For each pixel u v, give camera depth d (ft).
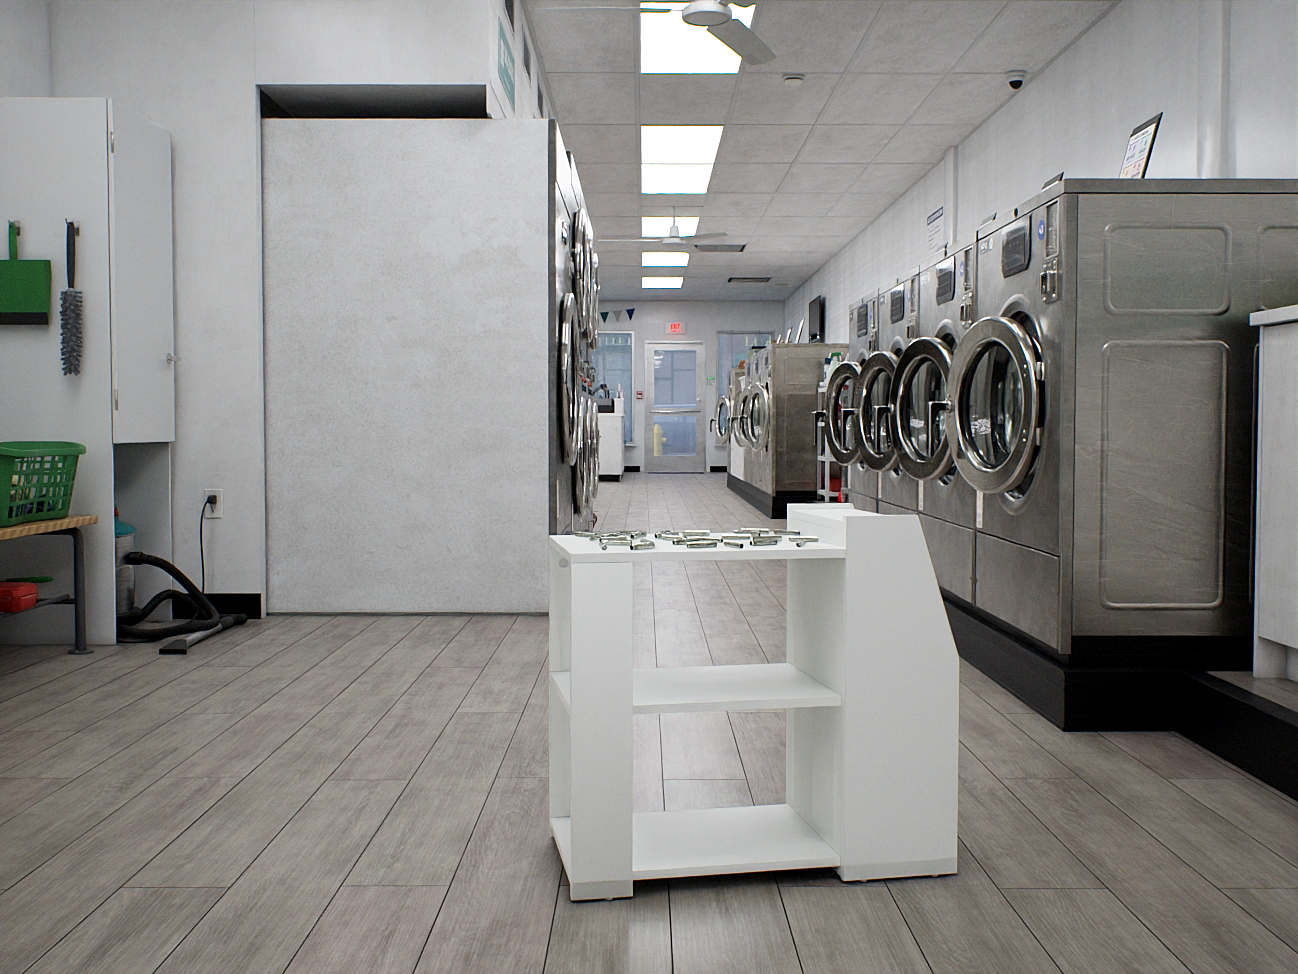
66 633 13.902
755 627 15.124
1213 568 10.063
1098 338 9.988
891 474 16.831
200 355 15.649
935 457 13.557
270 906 6.341
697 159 30.820
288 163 15.823
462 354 15.924
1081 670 9.984
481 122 15.811
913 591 6.654
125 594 14.618
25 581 12.919
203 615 15.471
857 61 22.575
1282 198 9.949
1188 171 16.960
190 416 15.678
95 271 13.747
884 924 6.115
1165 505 10.042
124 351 14.002
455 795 8.246
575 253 19.511
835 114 26.419
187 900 6.420
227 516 15.729
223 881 6.688
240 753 9.300
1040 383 10.496
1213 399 10.010
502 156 15.828
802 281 56.954
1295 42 14.176
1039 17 20.141
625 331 65.795
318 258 15.871
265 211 15.845
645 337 65.745
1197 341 9.987
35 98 13.672
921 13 19.948
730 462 48.179
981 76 23.541
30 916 6.210
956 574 13.359
